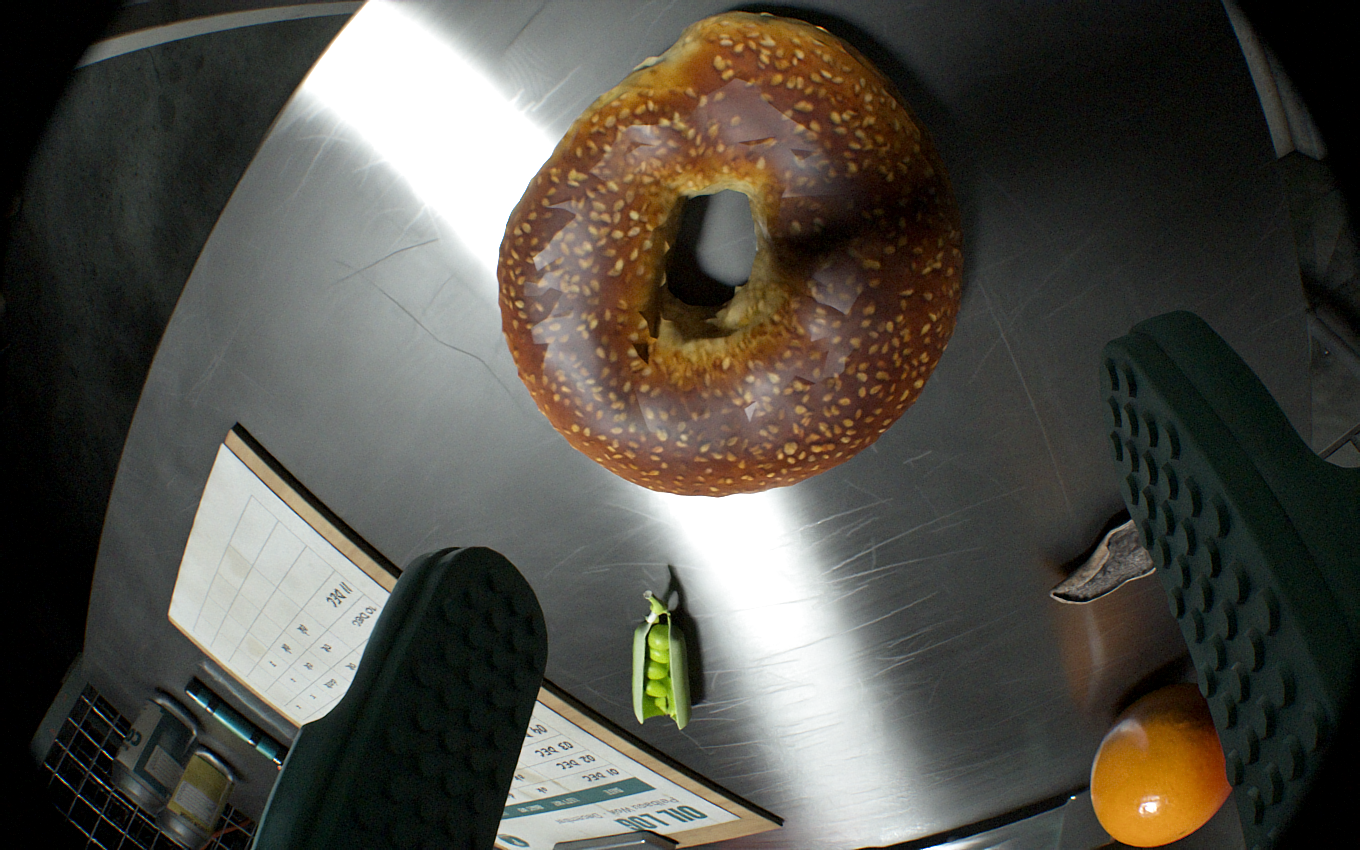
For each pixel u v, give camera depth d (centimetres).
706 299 14.7
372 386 17.5
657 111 10.3
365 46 11.7
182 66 83.0
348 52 11.8
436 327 16.1
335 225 14.6
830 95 9.7
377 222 14.5
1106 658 20.2
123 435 150.8
